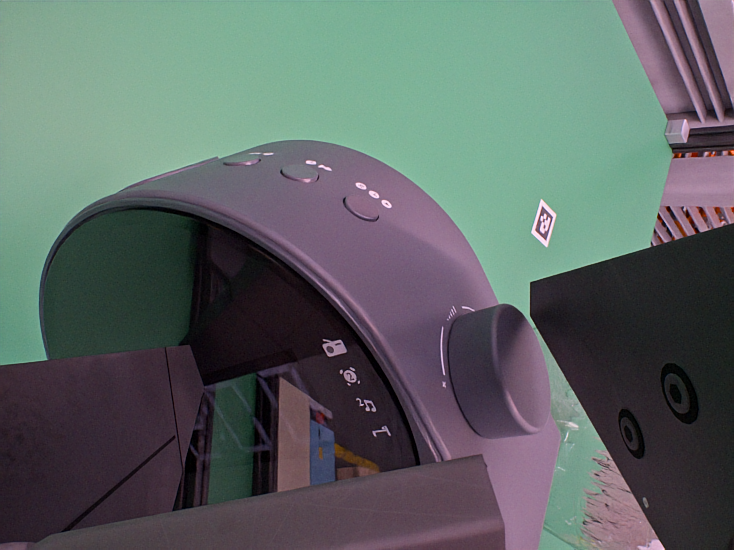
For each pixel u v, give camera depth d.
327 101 0.380
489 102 0.519
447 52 0.467
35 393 0.073
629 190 0.792
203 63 0.313
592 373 0.103
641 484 0.090
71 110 0.268
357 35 0.393
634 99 0.769
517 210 0.577
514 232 0.577
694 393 0.068
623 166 0.767
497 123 0.533
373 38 0.405
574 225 0.677
